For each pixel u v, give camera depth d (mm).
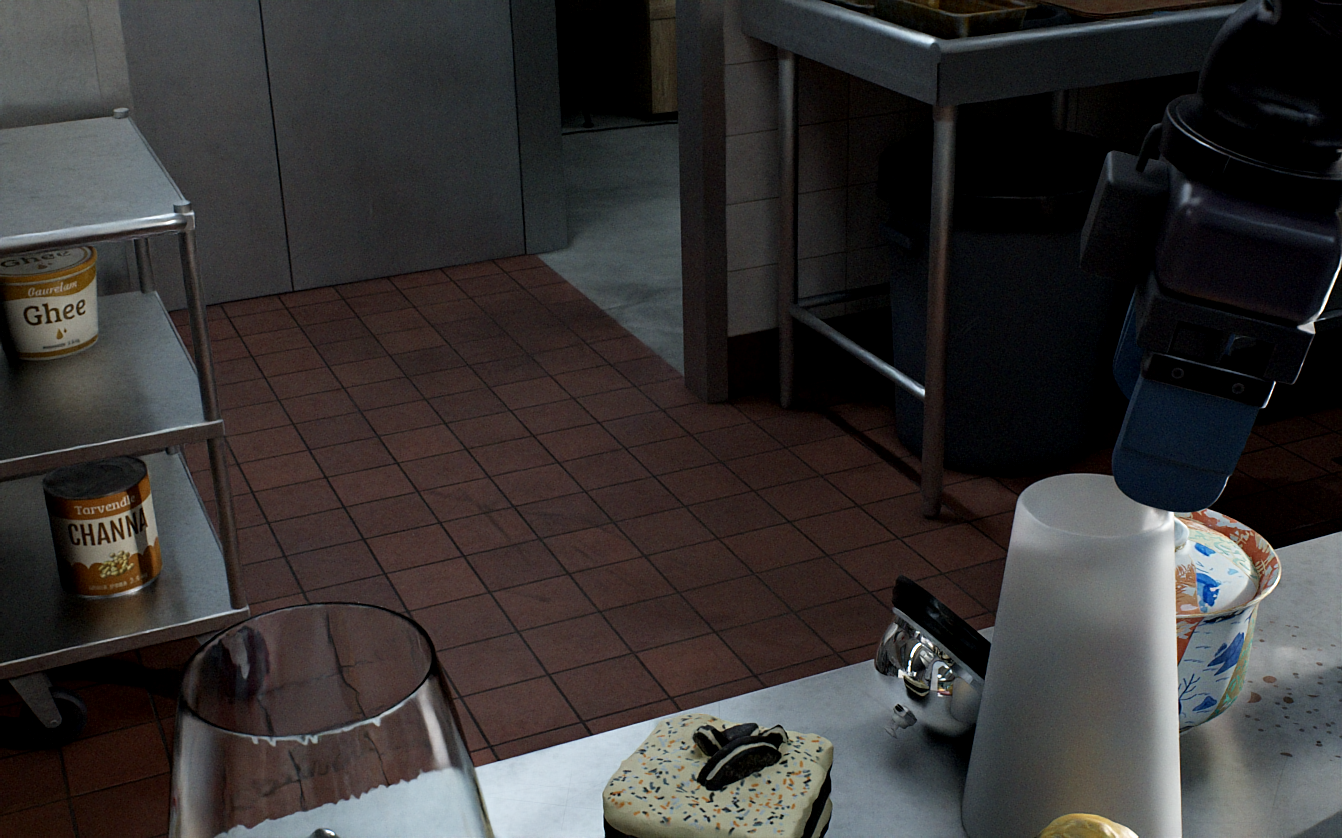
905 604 752
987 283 3274
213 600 2673
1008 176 3654
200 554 2815
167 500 3004
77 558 2664
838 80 3682
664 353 4123
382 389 3964
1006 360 3336
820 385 3913
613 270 4703
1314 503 3305
